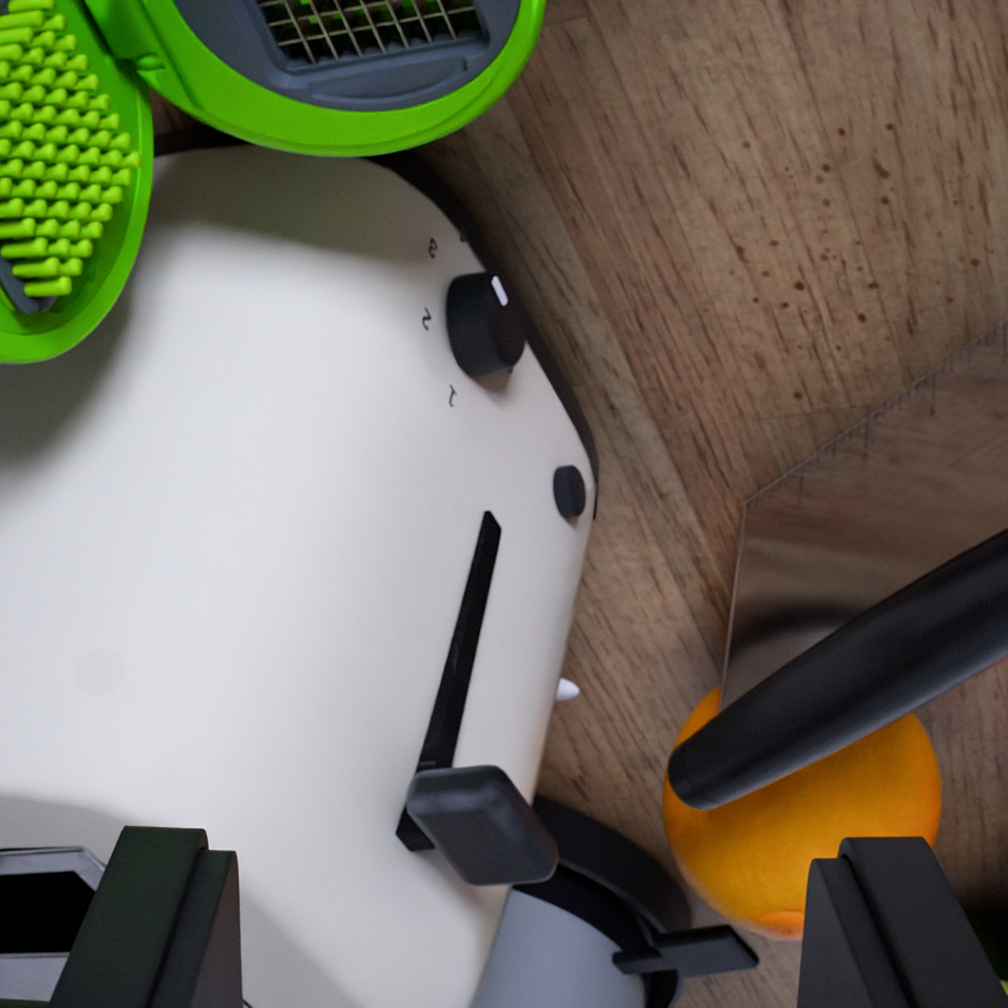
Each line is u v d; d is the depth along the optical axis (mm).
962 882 720
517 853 431
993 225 496
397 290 478
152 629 407
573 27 474
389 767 440
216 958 121
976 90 467
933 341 529
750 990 803
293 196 481
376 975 437
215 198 483
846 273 517
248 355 450
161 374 448
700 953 702
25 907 456
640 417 568
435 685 461
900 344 532
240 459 433
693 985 807
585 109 492
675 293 532
